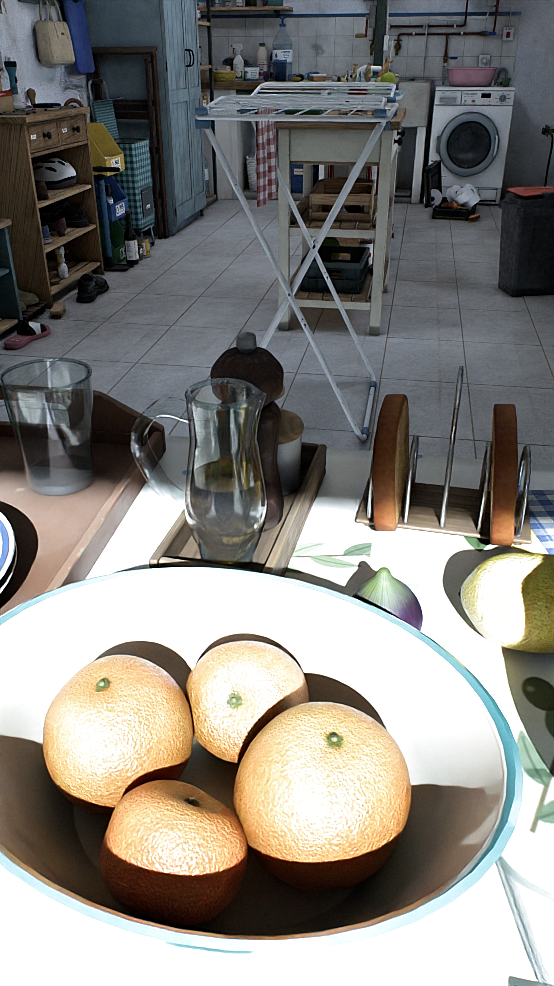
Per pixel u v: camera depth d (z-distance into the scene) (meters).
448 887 0.264
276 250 4.890
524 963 0.317
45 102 4.325
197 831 0.298
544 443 2.462
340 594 0.406
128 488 0.626
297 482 0.639
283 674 0.378
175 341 3.345
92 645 0.418
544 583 0.448
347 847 0.302
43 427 0.727
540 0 6.031
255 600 0.424
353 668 0.402
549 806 0.383
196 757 0.400
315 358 3.155
